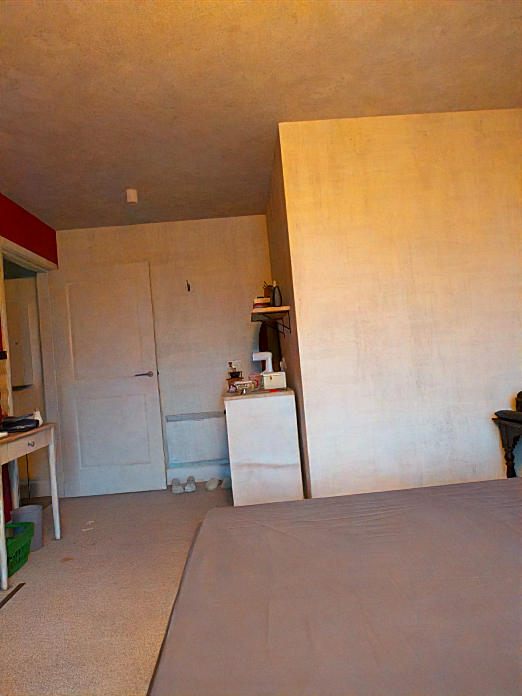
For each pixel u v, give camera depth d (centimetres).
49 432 290.7
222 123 252.4
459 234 258.6
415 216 258.1
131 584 221.0
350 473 252.4
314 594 98.9
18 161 274.4
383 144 258.7
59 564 251.7
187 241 415.0
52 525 320.1
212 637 86.2
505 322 258.1
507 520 129.6
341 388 253.6
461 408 255.7
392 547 119.0
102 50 186.2
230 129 259.7
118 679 152.4
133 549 264.7
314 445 252.2
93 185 319.9
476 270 258.4
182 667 77.6
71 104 221.6
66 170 292.6
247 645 82.9
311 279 254.9
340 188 257.0
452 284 257.6
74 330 391.8
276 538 131.9
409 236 257.6
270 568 113.2
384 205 257.6
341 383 253.7
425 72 220.6
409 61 211.0
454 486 164.8
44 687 151.1
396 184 258.2
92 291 392.7
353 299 255.4
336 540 126.8
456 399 255.7
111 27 174.0
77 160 280.4
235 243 416.5
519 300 258.7
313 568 111.2
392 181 258.2
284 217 268.9
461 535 122.5
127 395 390.3
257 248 417.0
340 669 74.3
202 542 132.5
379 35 191.6
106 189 328.9
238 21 176.9
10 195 323.6
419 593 95.4
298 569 111.4
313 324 254.2
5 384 249.8
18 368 389.8
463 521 132.0
